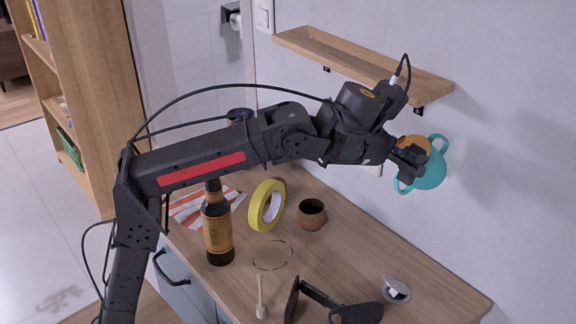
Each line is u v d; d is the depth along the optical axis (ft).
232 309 3.147
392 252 3.529
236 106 10.027
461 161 2.966
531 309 2.941
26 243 7.522
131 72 7.014
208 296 3.532
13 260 7.228
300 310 3.128
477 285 3.228
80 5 6.200
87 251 7.350
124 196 2.135
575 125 2.335
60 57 6.327
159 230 2.274
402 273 3.363
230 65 9.496
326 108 2.232
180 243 3.658
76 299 6.600
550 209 2.602
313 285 3.295
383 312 3.099
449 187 3.118
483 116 2.728
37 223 7.902
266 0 3.904
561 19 2.213
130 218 2.205
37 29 7.605
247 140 2.143
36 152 9.657
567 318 2.759
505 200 2.812
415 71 2.924
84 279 6.892
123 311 2.592
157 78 6.961
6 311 6.456
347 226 3.768
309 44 3.321
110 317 2.603
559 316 2.797
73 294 6.672
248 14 4.221
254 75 4.505
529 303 2.937
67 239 7.576
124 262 2.410
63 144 8.908
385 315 3.080
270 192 3.581
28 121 10.703
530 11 2.311
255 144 2.167
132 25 6.550
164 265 4.271
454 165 3.021
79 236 7.626
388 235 3.675
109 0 6.392
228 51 9.328
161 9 6.553
